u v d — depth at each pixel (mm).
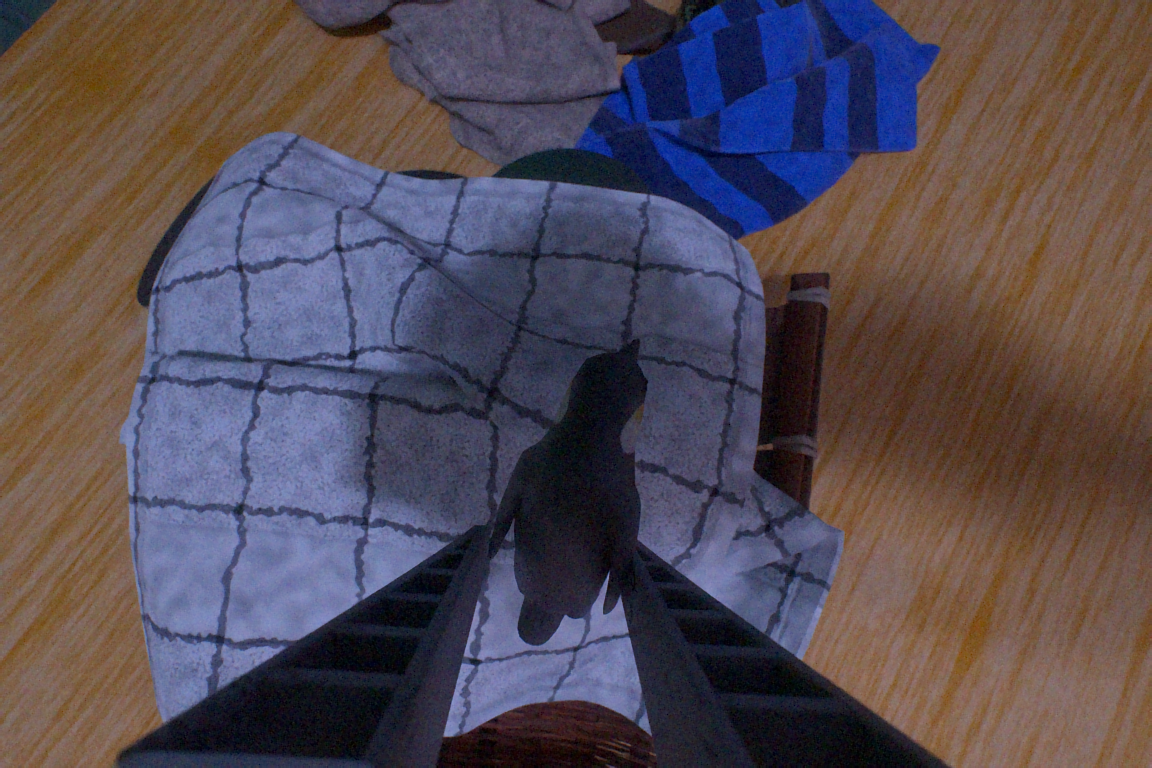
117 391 307
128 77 344
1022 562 311
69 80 342
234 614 207
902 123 351
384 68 354
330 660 86
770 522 226
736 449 230
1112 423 329
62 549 290
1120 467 324
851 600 303
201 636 206
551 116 334
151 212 328
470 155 344
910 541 311
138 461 221
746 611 232
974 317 339
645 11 368
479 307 233
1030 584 309
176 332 253
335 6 329
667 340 245
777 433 261
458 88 316
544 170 294
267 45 353
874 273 341
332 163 296
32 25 365
